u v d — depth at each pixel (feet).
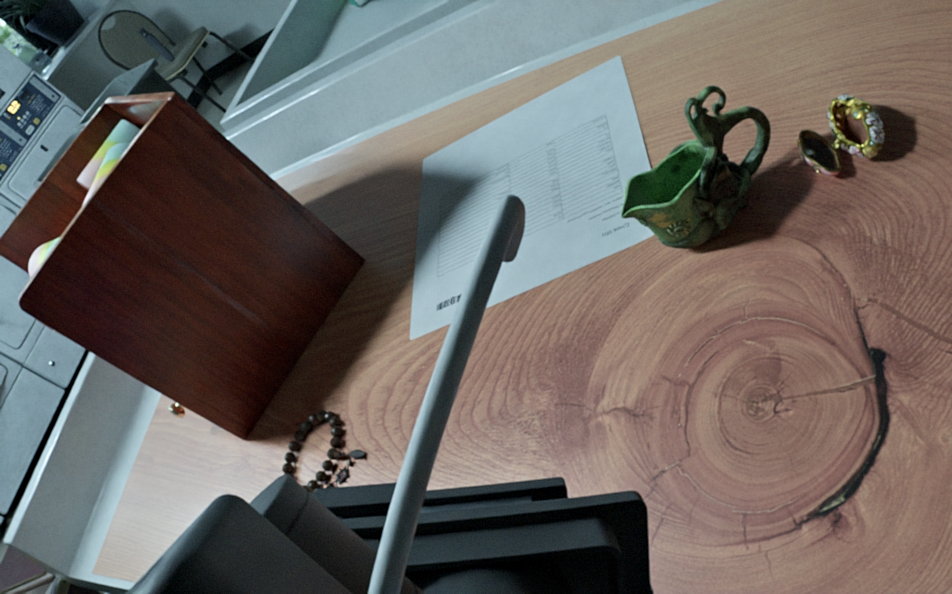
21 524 2.821
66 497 2.964
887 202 1.646
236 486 2.481
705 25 2.432
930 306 1.447
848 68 1.948
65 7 13.740
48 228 2.854
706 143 1.766
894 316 1.486
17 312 10.528
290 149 3.708
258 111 3.969
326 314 2.728
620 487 1.650
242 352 2.522
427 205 2.767
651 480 1.615
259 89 4.257
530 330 2.096
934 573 1.170
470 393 2.091
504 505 0.710
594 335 1.951
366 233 2.913
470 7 2.979
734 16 2.370
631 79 2.494
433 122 3.118
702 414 1.635
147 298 2.245
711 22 2.423
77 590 3.484
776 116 2.009
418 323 2.400
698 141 1.804
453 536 0.680
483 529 0.688
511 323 2.156
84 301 2.105
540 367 1.996
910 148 1.686
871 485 1.325
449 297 2.384
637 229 2.075
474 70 3.068
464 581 0.612
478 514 0.696
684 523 1.511
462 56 3.057
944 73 1.742
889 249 1.578
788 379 1.557
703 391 1.667
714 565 1.421
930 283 1.474
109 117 2.930
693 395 1.677
